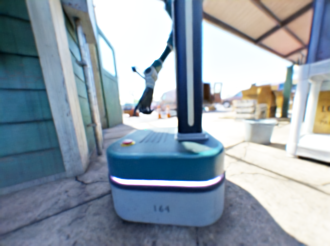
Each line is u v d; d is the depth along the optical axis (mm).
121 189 270
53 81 480
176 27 312
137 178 261
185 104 339
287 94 2019
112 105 2250
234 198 374
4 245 276
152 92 510
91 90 742
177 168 244
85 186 480
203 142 313
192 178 243
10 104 436
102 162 698
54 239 283
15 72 432
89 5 682
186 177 245
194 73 320
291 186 411
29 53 442
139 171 257
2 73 417
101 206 373
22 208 385
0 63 414
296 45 7364
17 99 444
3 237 295
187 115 344
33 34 445
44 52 456
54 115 494
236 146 827
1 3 397
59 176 543
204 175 241
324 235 258
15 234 300
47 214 356
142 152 267
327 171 483
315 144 591
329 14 1571
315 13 1636
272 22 5115
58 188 477
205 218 259
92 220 327
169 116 3366
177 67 331
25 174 477
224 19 4573
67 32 661
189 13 296
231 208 338
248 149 761
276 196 372
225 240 260
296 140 590
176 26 311
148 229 293
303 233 264
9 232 311
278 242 250
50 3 453
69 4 590
